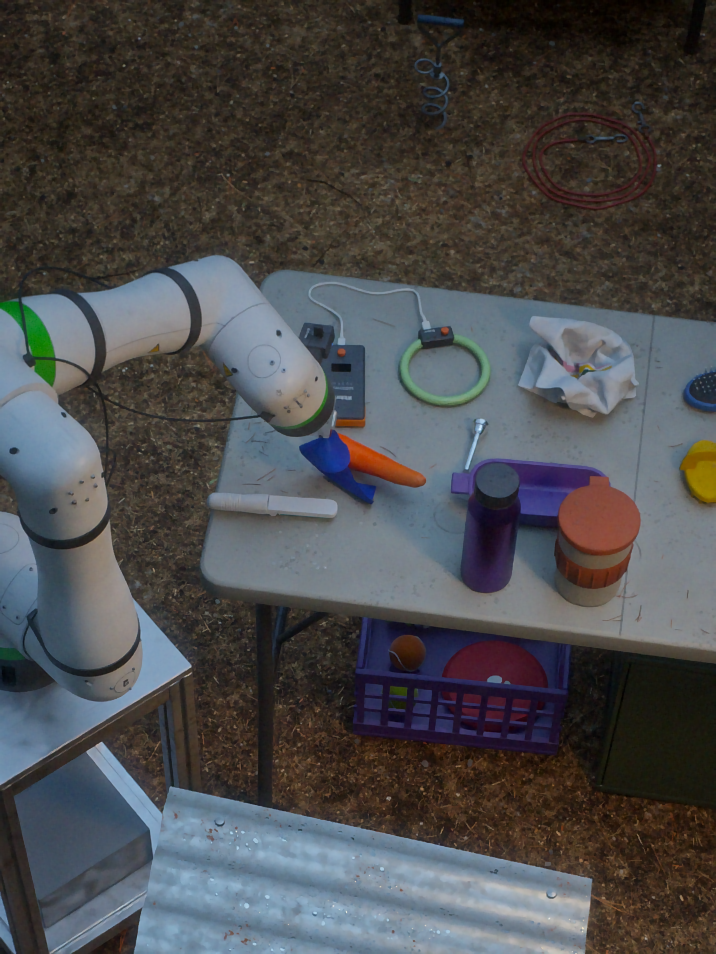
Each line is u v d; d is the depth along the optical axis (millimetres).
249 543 3230
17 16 4797
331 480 3287
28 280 4438
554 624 3170
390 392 3369
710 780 3795
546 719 3950
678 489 3289
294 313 3441
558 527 3078
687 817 3872
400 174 4592
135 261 4467
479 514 3049
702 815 3874
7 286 4430
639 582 3208
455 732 3900
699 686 3554
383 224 4525
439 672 3994
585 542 3052
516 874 2820
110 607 2752
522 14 4822
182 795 2790
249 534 3238
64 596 2711
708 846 3845
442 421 3343
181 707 3211
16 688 3093
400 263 4476
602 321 3443
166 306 2777
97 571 2682
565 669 3778
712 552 3235
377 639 4026
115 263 4463
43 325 2631
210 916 2717
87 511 2567
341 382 3346
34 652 2900
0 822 3107
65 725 3077
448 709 3957
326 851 2781
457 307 3452
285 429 2964
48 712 3086
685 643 3159
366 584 3198
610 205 4554
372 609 3192
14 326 2606
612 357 3386
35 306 2644
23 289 4427
